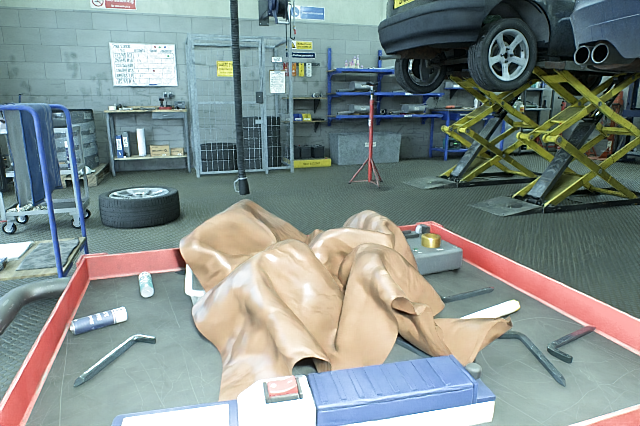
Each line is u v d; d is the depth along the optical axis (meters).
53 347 0.386
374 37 7.397
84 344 0.400
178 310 0.466
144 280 0.510
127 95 6.429
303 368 0.364
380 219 0.437
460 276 0.556
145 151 6.480
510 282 0.530
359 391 0.282
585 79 5.658
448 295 0.501
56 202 3.851
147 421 0.271
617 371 0.357
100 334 0.418
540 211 4.080
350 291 0.353
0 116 5.993
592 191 4.880
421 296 0.385
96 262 0.546
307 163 6.956
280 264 0.371
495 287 0.522
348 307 0.355
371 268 0.333
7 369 1.700
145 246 3.168
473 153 5.504
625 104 7.793
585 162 4.119
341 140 7.123
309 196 4.837
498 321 0.355
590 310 0.427
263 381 0.293
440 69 4.942
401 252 0.446
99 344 0.400
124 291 0.513
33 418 0.305
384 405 0.279
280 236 0.488
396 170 6.660
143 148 6.440
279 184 5.546
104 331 0.423
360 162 7.335
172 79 6.559
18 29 5.829
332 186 5.407
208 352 0.388
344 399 0.275
